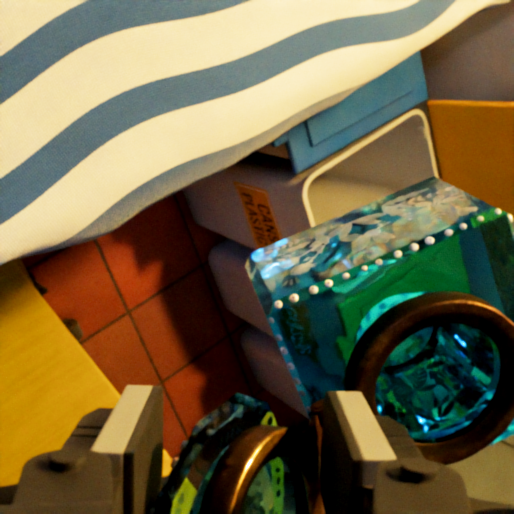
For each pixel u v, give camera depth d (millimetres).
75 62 384
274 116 472
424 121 1217
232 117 451
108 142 406
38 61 371
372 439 109
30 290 918
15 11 357
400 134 1278
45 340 813
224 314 1623
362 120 1104
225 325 1634
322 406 141
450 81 1226
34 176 385
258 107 461
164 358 1549
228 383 1678
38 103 377
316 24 478
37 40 368
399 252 145
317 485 140
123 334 1471
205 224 1468
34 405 719
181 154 436
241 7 440
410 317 139
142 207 437
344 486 107
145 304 1487
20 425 697
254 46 452
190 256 1529
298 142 1035
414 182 1319
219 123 446
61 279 1358
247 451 120
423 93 1176
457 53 1182
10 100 367
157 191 436
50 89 379
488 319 142
